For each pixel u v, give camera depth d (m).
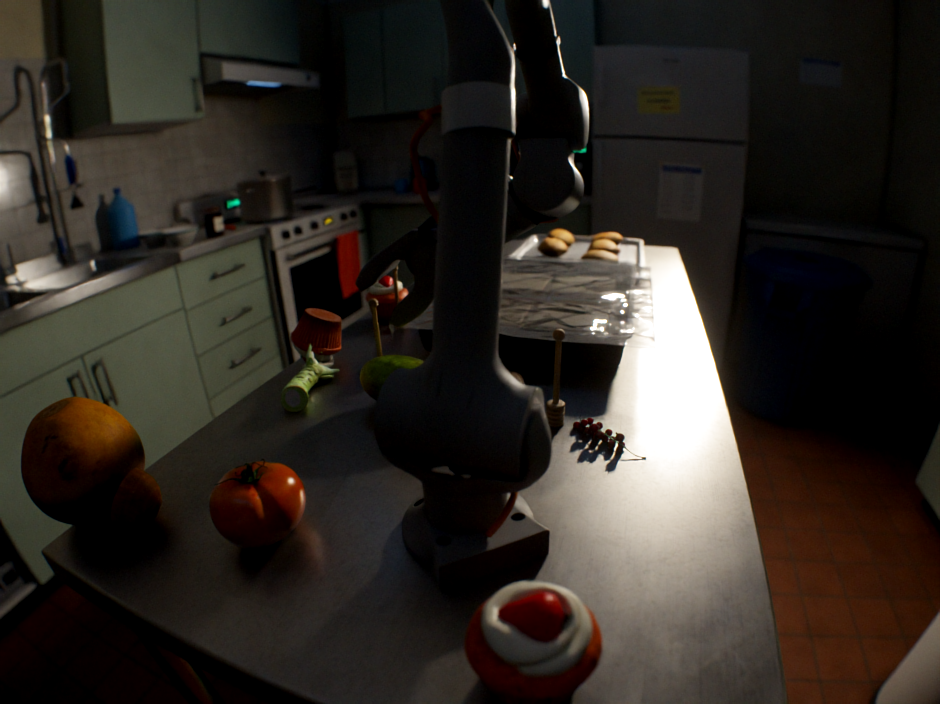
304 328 0.670
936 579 1.150
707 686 0.246
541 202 0.482
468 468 0.331
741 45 2.439
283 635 0.291
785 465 1.807
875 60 2.197
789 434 2.008
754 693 0.236
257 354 2.144
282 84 2.215
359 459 0.486
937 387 1.899
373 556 0.364
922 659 0.722
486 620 0.239
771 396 2.068
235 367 2.011
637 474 0.448
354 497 0.431
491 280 0.317
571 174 0.468
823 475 1.719
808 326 1.848
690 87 2.054
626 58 2.085
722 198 2.217
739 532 0.365
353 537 0.384
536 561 0.357
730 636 0.277
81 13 1.326
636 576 0.335
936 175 1.900
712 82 2.012
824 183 2.602
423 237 0.520
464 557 0.327
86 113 1.498
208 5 1.762
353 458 0.488
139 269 1.447
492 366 0.327
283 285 2.167
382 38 2.724
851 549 1.346
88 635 1.097
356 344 0.769
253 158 2.668
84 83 1.446
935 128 1.858
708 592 0.314
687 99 2.081
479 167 0.299
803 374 1.949
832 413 2.137
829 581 1.246
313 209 2.584
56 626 1.100
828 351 1.886
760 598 0.301
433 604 0.321
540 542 0.353
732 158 2.127
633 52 2.064
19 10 1.189
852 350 2.389
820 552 1.361
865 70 2.245
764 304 1.973
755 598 0.302
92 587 0.311
